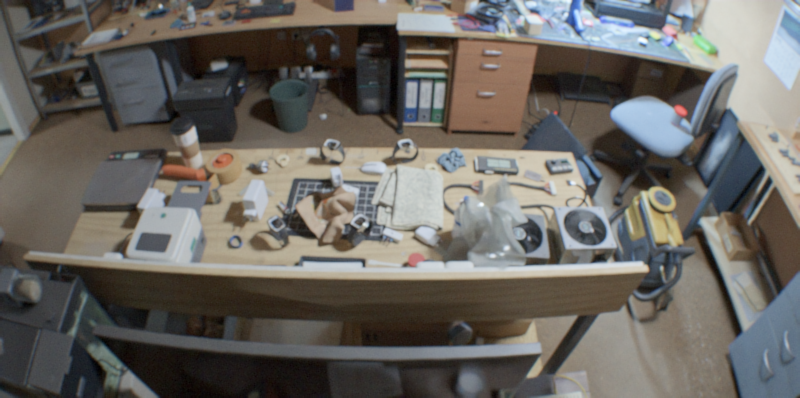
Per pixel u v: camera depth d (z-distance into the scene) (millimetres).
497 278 979
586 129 2993
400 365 809
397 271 994
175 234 1063
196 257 1136
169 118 2907
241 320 1766
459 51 2420
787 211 1889
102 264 959
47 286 834
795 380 1230
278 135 2857
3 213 2353
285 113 2737
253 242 1226
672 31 2509
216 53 3269
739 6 2119
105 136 2883
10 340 725
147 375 919
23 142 2883
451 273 984
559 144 2331
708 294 2092
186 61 3100
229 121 2708
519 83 2567
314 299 1032
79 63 2733
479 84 2578
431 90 2727
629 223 2221
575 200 1357
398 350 804
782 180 1467
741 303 1858
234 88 2933
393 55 3363
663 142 2194
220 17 2412
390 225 1264
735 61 2290
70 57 2752
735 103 2358
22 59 2590
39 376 673
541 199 1356
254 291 1010
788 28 1683
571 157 1490
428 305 1054
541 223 1179
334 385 886
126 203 1258
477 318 1106
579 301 1069
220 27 2361
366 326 1587
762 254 2029
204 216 1282
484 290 1013
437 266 1037
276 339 1685
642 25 2622
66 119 3059
